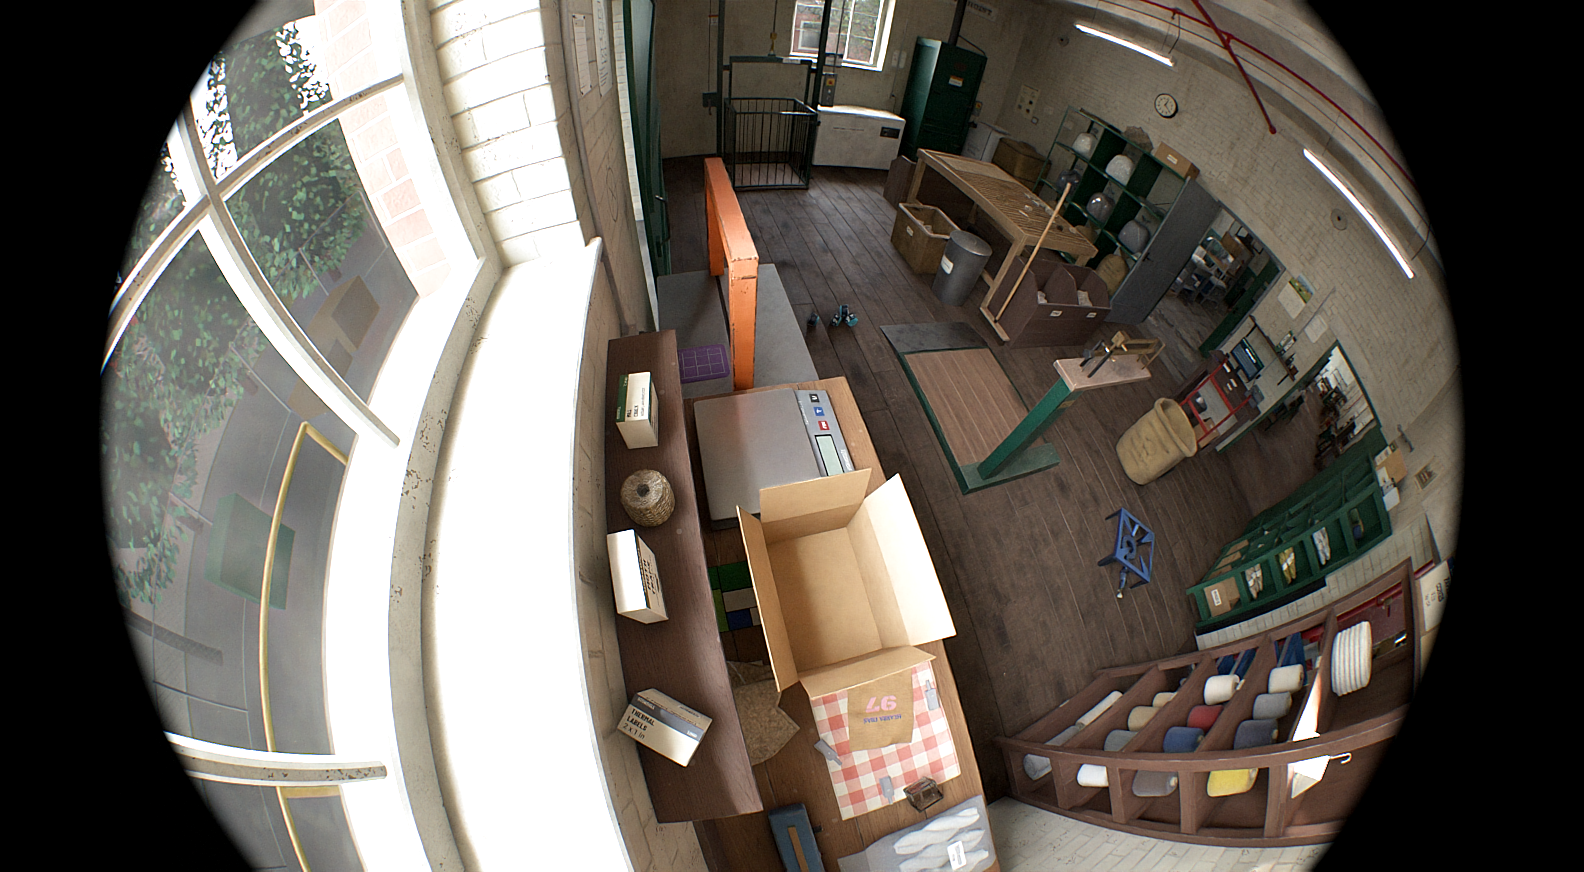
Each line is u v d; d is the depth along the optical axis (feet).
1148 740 2.274
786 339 5.137
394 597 0.900
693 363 4.785
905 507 2.614
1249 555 4.568
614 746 1.254
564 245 2.235
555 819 0.749
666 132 13.988
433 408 1.387
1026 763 3.952
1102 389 9.212
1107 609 5.833
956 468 7.170
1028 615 5.826
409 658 0.864
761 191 13.146
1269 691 1.340
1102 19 5.784
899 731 2.561
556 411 1.604
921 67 12.066
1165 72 5.129
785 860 1.803
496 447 1.478
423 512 1.213
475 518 1.297
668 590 1.967
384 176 1.198
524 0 0.799
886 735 2.534
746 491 3.411
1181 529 6.878
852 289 10.063
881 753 2.488
